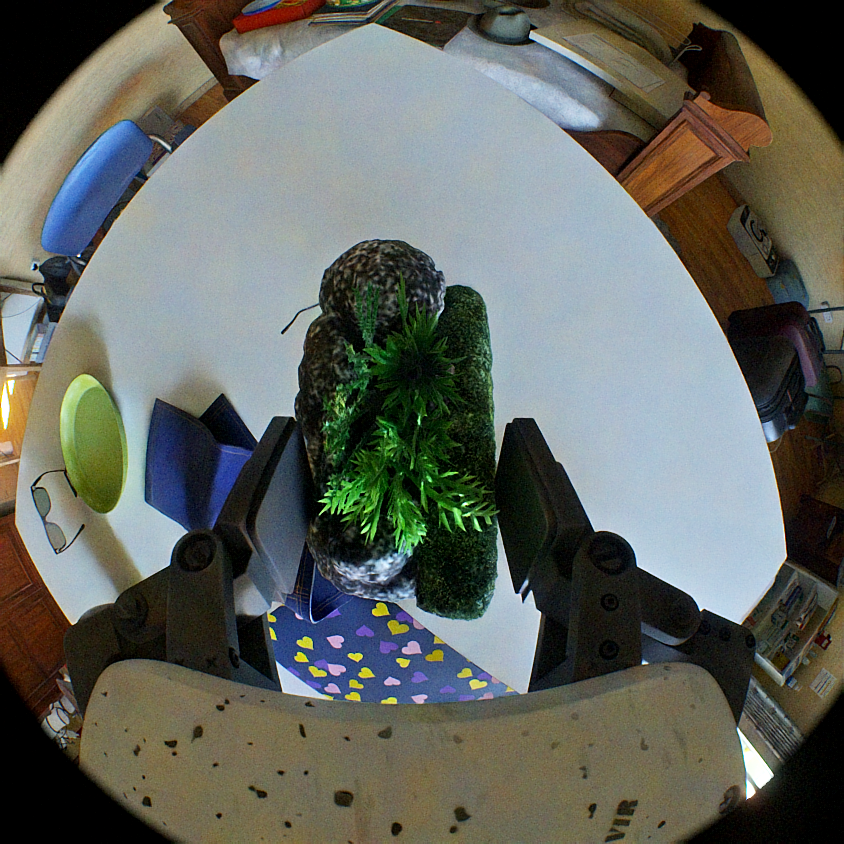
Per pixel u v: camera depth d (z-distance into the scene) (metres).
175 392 0.327
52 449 0.334
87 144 0.609
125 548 0.350
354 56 0.278
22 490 0.344
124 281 0.310
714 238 1.157
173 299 0.316
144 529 0.346
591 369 0.328
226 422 0.329
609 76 0.493
